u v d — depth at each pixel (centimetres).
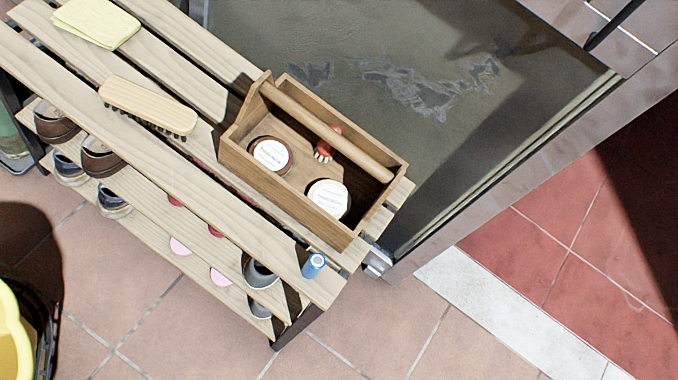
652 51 61.7
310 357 136.5
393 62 95.9
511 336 151.8
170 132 92.9
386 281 149.1
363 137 93.3
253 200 93.2
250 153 92.9
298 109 83.4
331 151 94.9
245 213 91.5
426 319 147.7
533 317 155.7
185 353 129.9
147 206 110.4
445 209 109.5
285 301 109.8
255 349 134.1
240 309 127.9
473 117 94.7
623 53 63.8
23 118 111.1
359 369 138.4
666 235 178.8
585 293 162.9
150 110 89.8
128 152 90.6
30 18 95.5
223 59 101.9
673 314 167.7
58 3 98.4
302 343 137.3
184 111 91.2
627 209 179.0
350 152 83.0
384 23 90.5
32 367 84.3
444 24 83.8
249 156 86.2
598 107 70.8
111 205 123.4
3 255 128.4
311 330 139.1
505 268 159.6
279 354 135.0
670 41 59.8
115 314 129.4
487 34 80.7
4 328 116.3
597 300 163.0
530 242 165.1
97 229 135.8
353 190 97.0
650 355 160.3
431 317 148.3
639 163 187.9
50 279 128.9
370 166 82.9
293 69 104.2
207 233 111.3
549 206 171.8
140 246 136.8
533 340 153.0
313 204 85.7
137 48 98.4
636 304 165.8
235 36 107.2
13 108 109.5
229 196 91.9
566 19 64.7
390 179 82.7
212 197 91.2
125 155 90.3
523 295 157.6
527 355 150.8
